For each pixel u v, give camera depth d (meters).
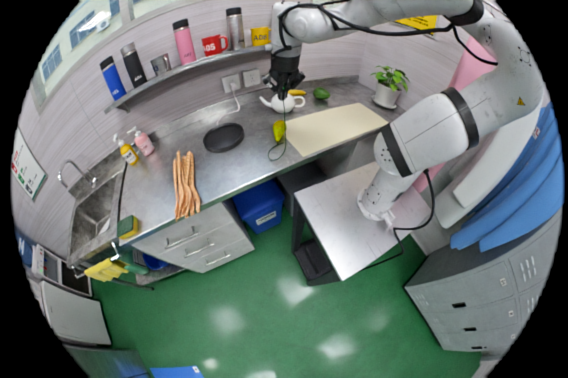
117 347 0.420
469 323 0.311
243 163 0.582
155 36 0.353
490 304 0.213
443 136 0.146
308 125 0.713
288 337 0.825
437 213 0.529
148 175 0.561
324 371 0.639
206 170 0.567
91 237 0.514
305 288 1.041
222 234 0.739
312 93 0.926
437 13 0.069
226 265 1.133
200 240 0.678
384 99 0.827
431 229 1.009
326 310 0.937
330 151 0.640
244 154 0.609
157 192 0.510
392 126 0.231
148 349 0.571
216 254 0.875
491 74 0.064
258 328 0.863
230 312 0.922
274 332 0.848
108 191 0.585
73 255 0.280
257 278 1.084
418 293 0.771
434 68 0.549
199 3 0.341
